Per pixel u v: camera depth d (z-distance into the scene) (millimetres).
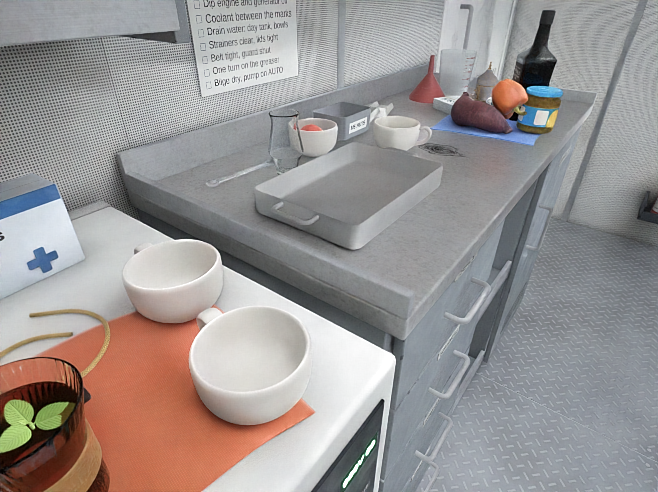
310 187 774
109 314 480
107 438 349
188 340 445
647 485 1199
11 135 601
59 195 519
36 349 434
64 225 535
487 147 979
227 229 619
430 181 734
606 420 1377
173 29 425
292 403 341
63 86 634
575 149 2327
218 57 830
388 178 812
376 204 716
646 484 1202
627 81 2059
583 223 2472
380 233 639
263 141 996
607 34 2027
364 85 1263
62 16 345
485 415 1390
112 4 372
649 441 1315
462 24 1724
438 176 759
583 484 1200
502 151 957
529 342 1674
